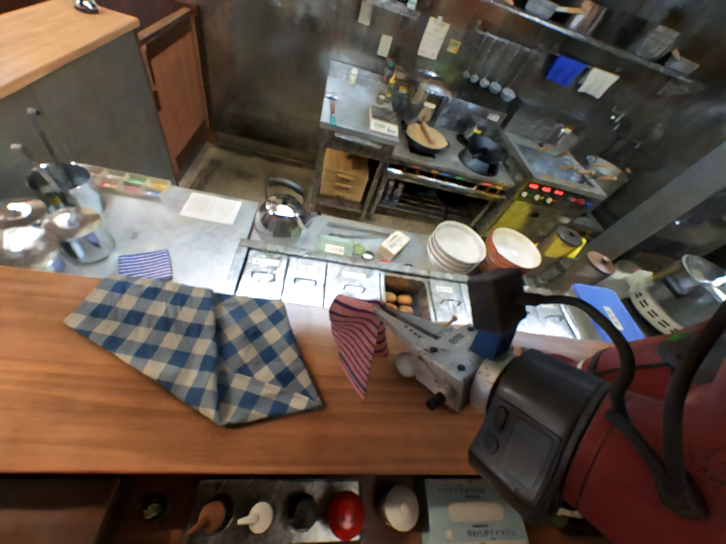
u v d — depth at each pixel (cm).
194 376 47.2
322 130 171.5
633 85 221.5
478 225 251.1
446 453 51.0
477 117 226.0
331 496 59.5
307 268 79.1
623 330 96.9
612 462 15.1
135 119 142.2
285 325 56.8
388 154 184.1
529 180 202.7
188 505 54.5
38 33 99.4
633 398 17.0
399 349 61.2
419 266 113.6
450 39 198.1
